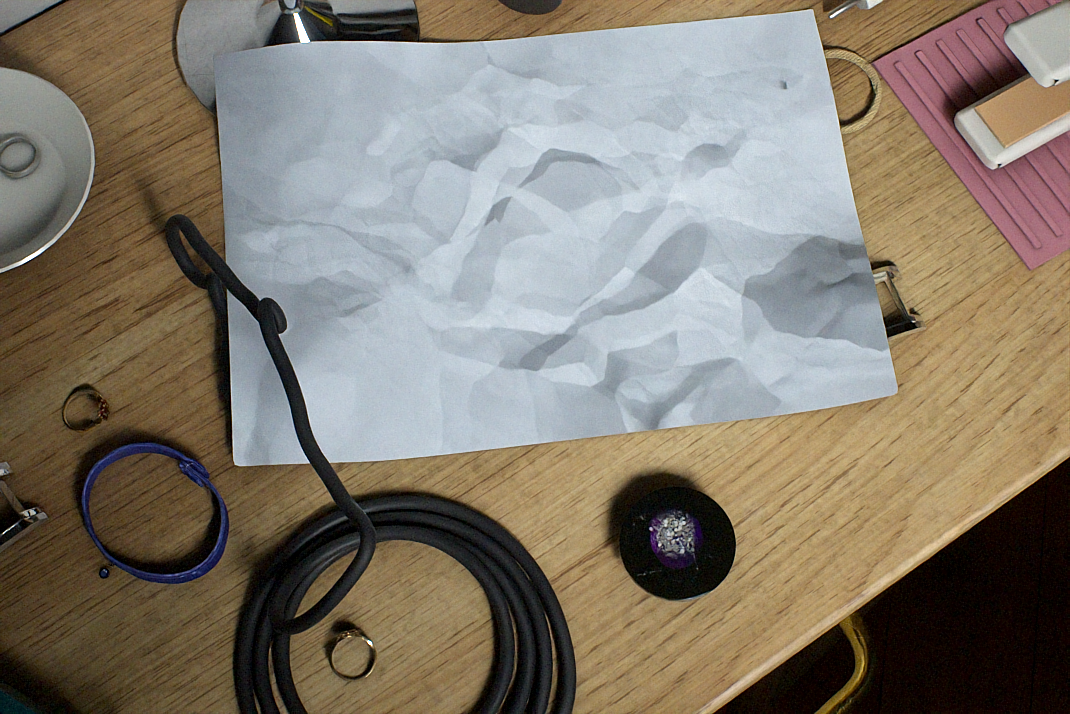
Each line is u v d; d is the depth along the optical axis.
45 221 0.749
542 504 0.707
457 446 0.715
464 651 0.682
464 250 0.751
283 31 0.766
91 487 0.705
